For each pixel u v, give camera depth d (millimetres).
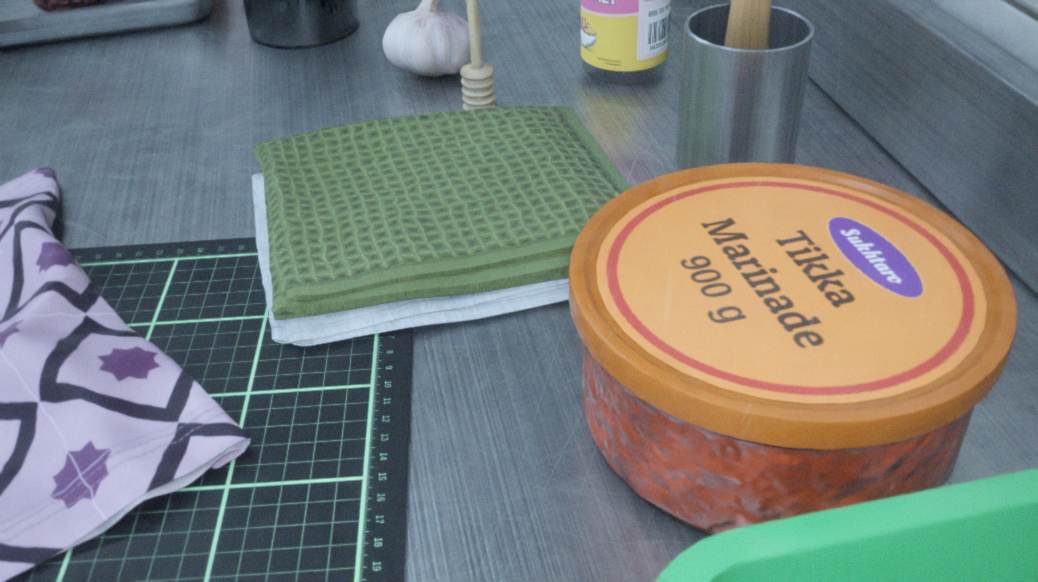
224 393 401
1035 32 442
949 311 324
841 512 175
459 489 360
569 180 506
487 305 442
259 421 387
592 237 363
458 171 515
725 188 390
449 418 390
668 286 340
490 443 378
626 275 346
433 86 632
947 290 333
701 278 343
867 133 564
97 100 633
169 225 510
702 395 294
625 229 369
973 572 182
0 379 383
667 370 306
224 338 430
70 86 652
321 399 396
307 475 364
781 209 377
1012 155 439
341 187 506
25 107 629
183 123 602
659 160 547
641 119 586
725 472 311
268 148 532
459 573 330
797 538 171
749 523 321
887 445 299
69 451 365
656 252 357
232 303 450
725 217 373
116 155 573
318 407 393
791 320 323
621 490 357
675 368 306
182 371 401
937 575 180
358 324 427
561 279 454
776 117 463
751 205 380
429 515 351
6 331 395
